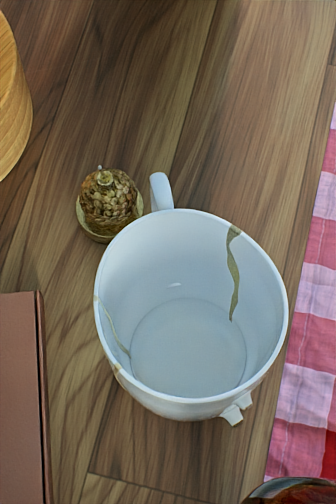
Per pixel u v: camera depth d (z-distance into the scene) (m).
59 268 0.444
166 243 0.374
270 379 0.420
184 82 0.490
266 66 0.494
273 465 0.403
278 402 0.415
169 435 0.410
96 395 0.417
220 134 0.476
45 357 0.420
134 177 0.465
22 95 0.448
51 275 0.442
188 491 0.399
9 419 0.399
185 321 0.426
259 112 0.482
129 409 0.415
